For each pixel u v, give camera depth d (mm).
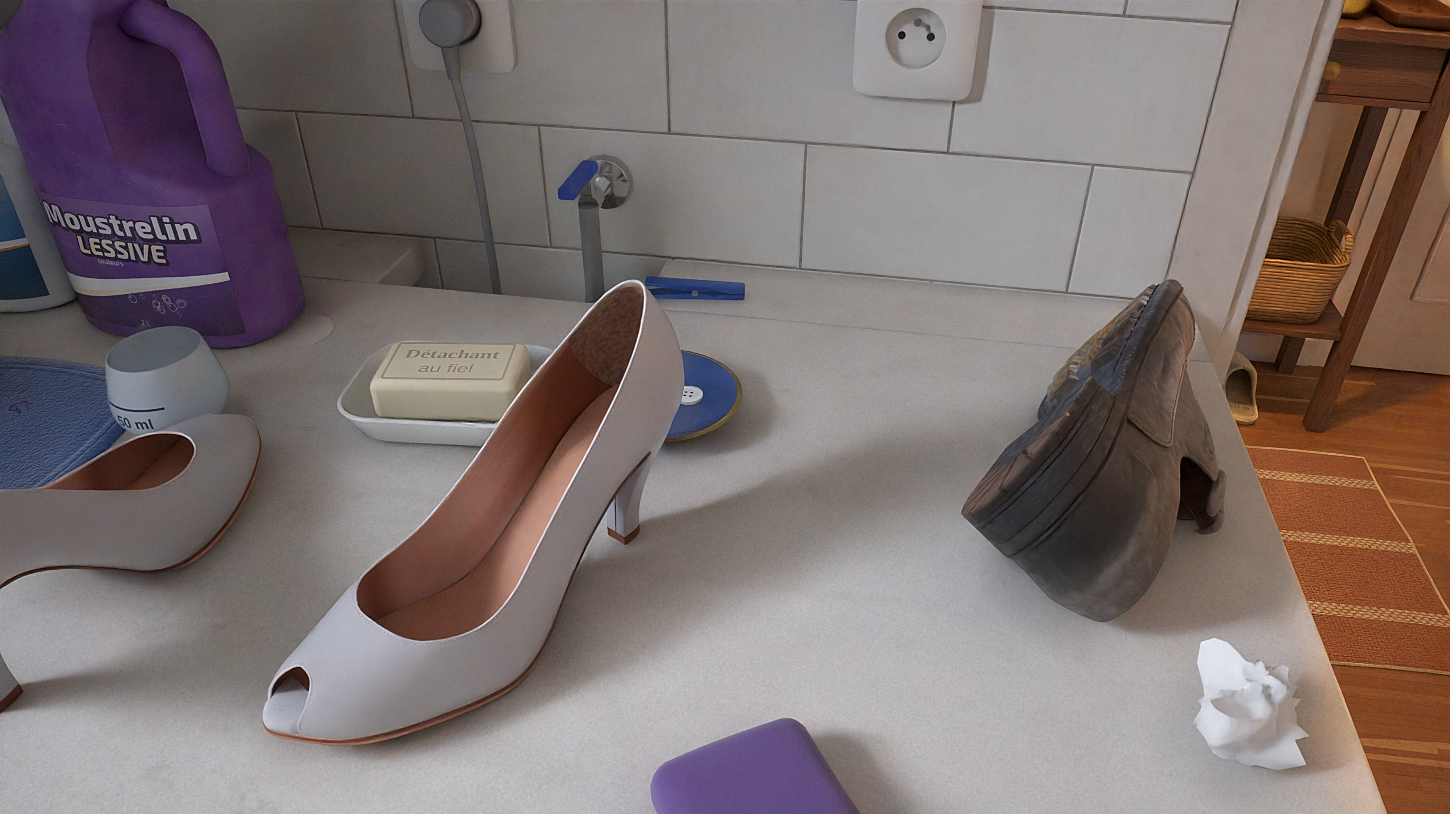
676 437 556
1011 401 619
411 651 396
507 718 419
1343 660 1599
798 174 722
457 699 409
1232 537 516
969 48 643
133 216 606
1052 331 691
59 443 570
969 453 575
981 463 567
